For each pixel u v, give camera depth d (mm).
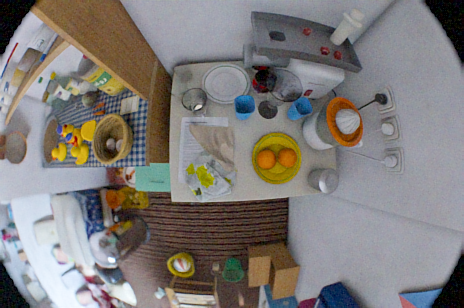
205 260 1347
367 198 407
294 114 488
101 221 1130
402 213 231
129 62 327
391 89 256
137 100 476
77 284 1031
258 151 536
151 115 510
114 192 1196
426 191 151
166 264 1342
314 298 605
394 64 207
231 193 544
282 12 304
